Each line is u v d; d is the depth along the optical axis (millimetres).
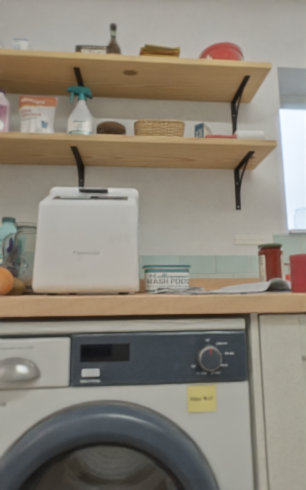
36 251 716
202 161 1274
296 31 1501
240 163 1288
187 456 577
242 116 1407
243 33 1474
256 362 655
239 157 1239
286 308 658
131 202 768
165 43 1431
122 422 576
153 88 1306
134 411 597
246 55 1457
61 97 1347
